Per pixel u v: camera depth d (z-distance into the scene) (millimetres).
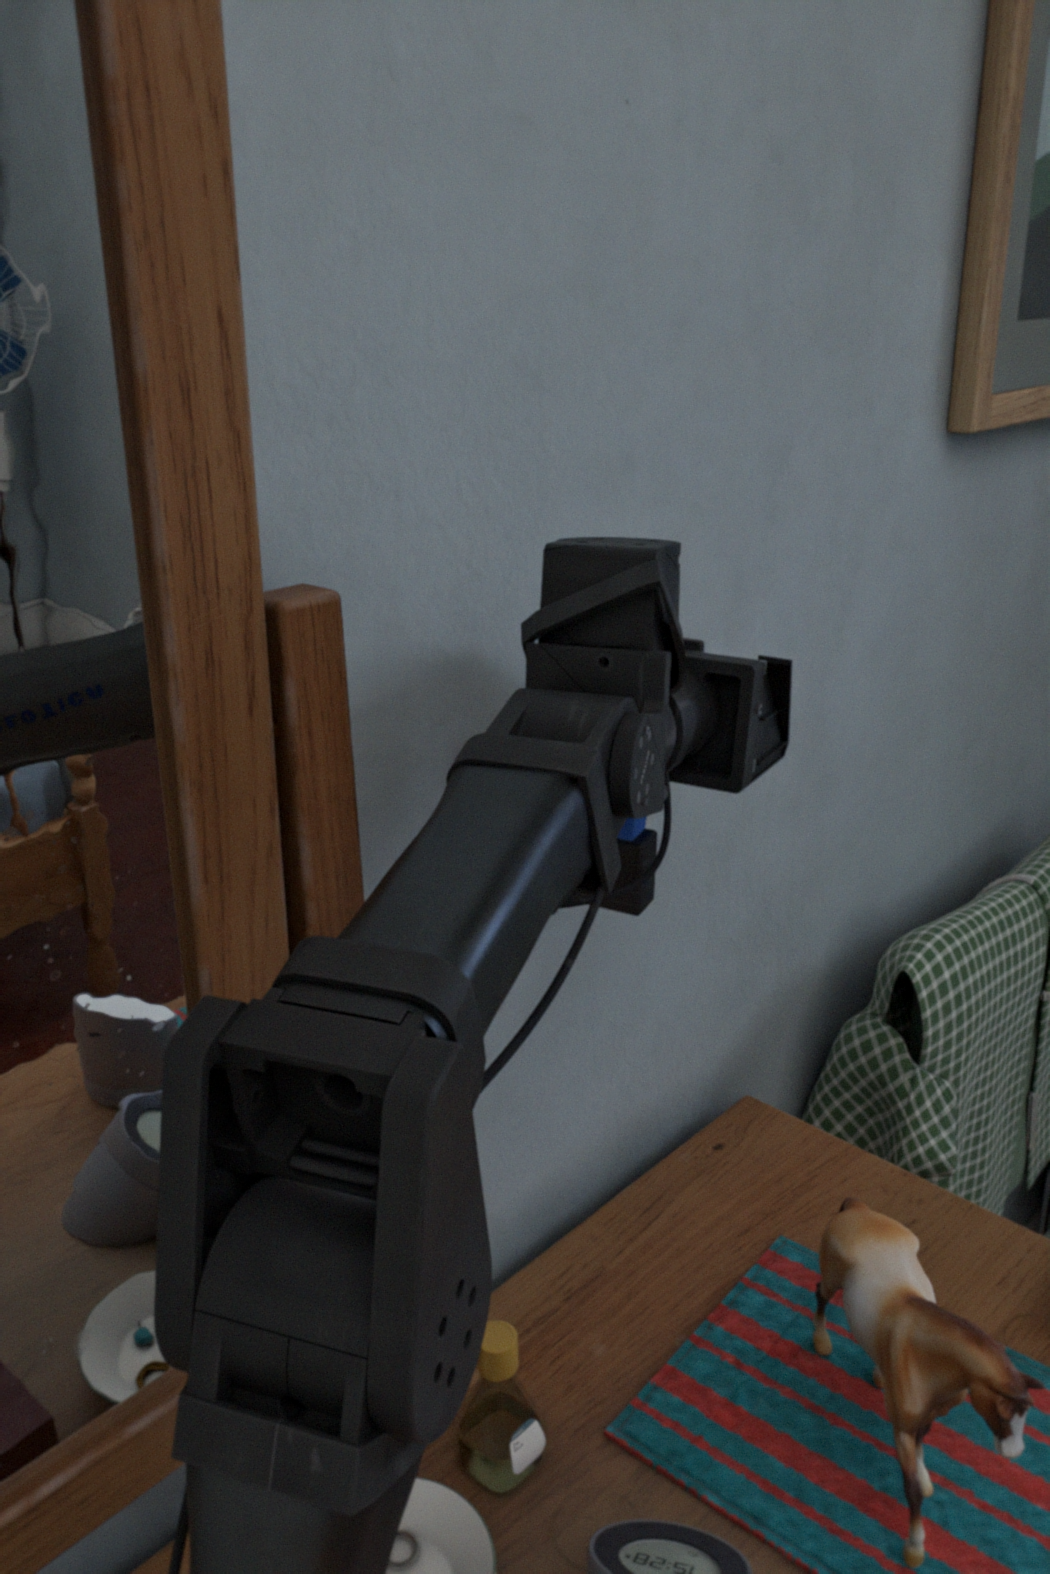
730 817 981
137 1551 709
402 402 648
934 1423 751
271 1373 362
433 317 649
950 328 1046
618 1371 798
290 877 605
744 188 807
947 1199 939
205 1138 366
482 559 717
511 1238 903
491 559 722
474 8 621
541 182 681
